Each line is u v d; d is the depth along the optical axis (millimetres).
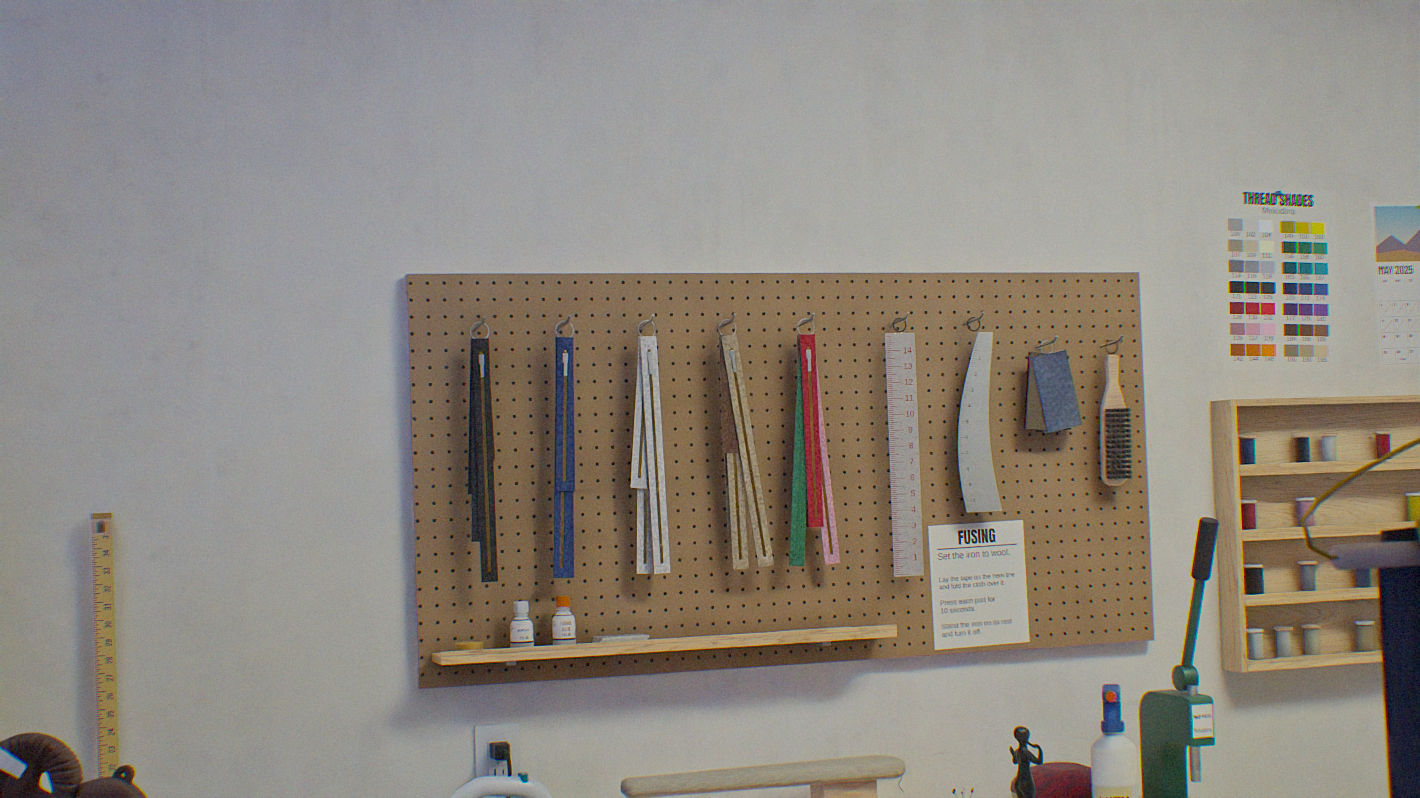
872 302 3293
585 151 3181
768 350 3234
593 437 3139
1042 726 3380
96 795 1584
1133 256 3473
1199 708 3100
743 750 3216
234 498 2990
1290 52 3591
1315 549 976
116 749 2897
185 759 2951
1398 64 3662
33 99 2927
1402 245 3639
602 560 3134
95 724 2914
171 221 2980
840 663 3273
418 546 3047
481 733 3083
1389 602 1008
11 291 2906
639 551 3120
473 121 3127
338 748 3020
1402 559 986
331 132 3059
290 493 3016
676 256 3219
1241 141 3551
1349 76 3627
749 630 3203
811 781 3113
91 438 2931
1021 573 3353
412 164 3095
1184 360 3495
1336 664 3486
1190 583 3479
